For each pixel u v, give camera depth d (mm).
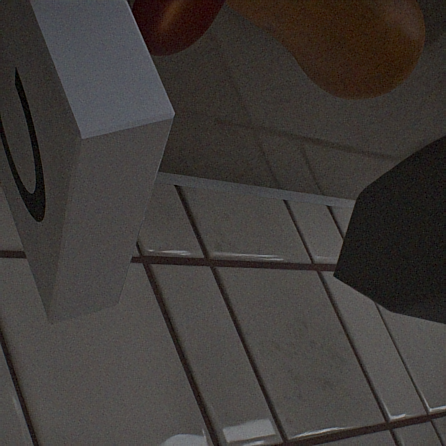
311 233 688
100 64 252
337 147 651
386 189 129
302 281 645
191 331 533
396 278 119
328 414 586
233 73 513
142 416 471
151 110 249
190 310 542
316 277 661
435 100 644
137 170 269
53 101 256
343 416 596
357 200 139
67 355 457
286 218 673
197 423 497
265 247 633
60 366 450
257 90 539
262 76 527
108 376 469
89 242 300
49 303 341
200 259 577
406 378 677
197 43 474
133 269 525
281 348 586
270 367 568
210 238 593
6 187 362
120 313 499
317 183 694
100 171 262
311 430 565
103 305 355
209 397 515
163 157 568
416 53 449
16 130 315
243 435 518
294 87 552
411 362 695
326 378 605
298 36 408
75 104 246
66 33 254
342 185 716
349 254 136
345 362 631
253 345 567
